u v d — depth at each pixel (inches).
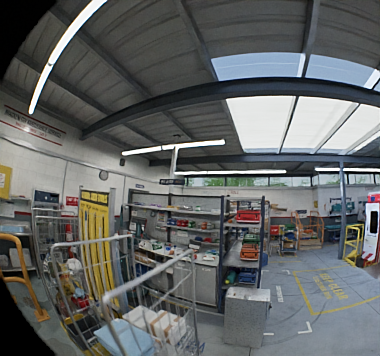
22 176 36.05
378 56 28.15
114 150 141.40
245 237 109.20
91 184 111.17
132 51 42.08
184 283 75.21
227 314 44.58
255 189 278.52
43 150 55.25
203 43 44.82
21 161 34.45
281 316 58.97
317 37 34.17
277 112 95.76
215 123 116.52
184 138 149.23
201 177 310.74
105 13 17.55
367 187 203.33
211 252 87.55
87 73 44.15
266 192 274.90
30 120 37.10
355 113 76.46
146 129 122.21
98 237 35.45
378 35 17.77
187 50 49.13
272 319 57.48
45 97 40.77
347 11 16.51
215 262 76.99
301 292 81.73
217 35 41.12
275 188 272.39
